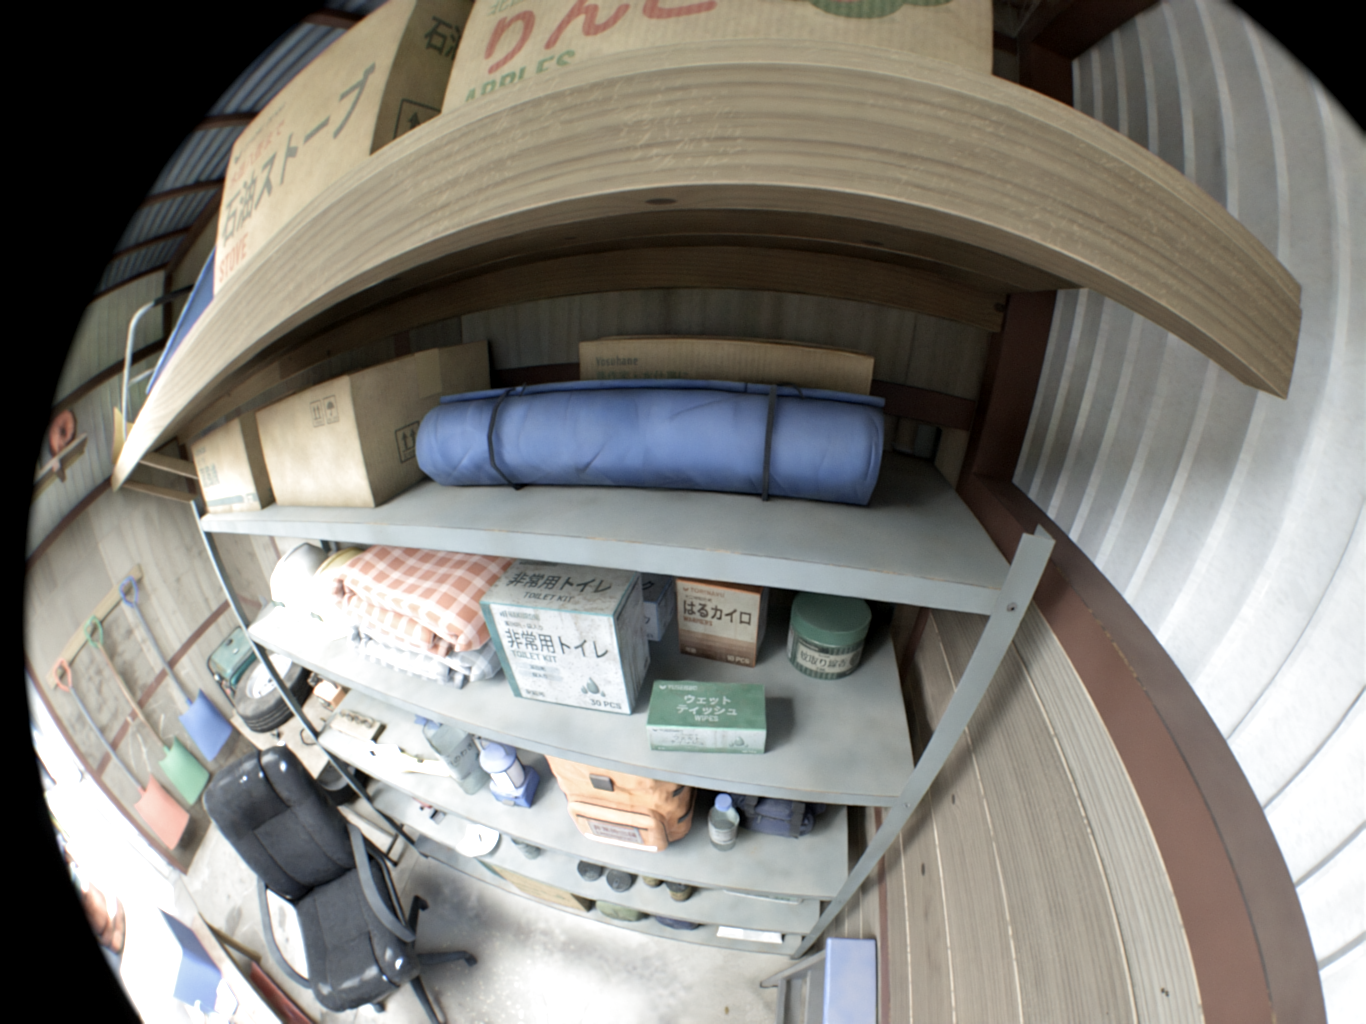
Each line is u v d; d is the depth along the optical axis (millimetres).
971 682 444
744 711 623
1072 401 524
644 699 696
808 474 422
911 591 388
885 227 342
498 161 105
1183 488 317
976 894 476
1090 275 135
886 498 530
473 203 117
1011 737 493
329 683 1187
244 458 352
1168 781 226
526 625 562
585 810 792
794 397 425
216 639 1104
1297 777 143
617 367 458
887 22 92
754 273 559
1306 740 147
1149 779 248
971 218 123
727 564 388
